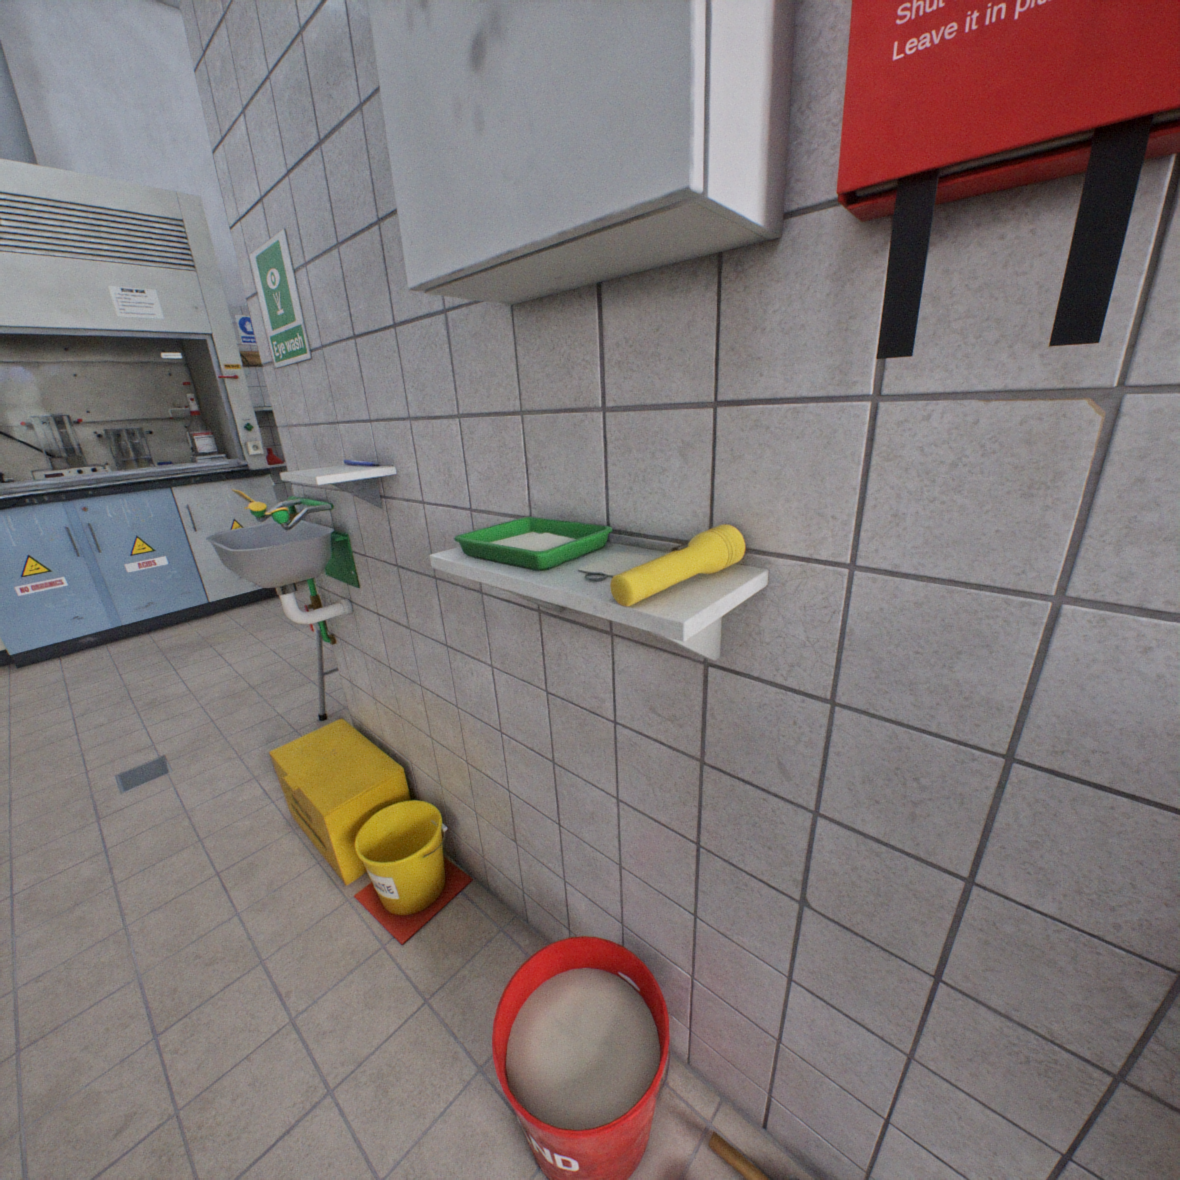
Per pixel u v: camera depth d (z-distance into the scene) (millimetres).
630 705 730
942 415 391
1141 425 321
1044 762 413
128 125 3051
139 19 2976
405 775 1456
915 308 344
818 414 450
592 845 909
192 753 1905
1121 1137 455
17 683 2511
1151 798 373
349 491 996
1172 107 242
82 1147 835
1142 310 306
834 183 390
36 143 2786
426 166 472
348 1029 1007
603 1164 711
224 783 1735
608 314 561
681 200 341
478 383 739
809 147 393
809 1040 694
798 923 645
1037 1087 496
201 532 3143
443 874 1302
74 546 2681
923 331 382
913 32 296
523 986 860
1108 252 277
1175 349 301
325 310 969
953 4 281
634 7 310
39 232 2374
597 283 559
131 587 2934
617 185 354
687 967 831
